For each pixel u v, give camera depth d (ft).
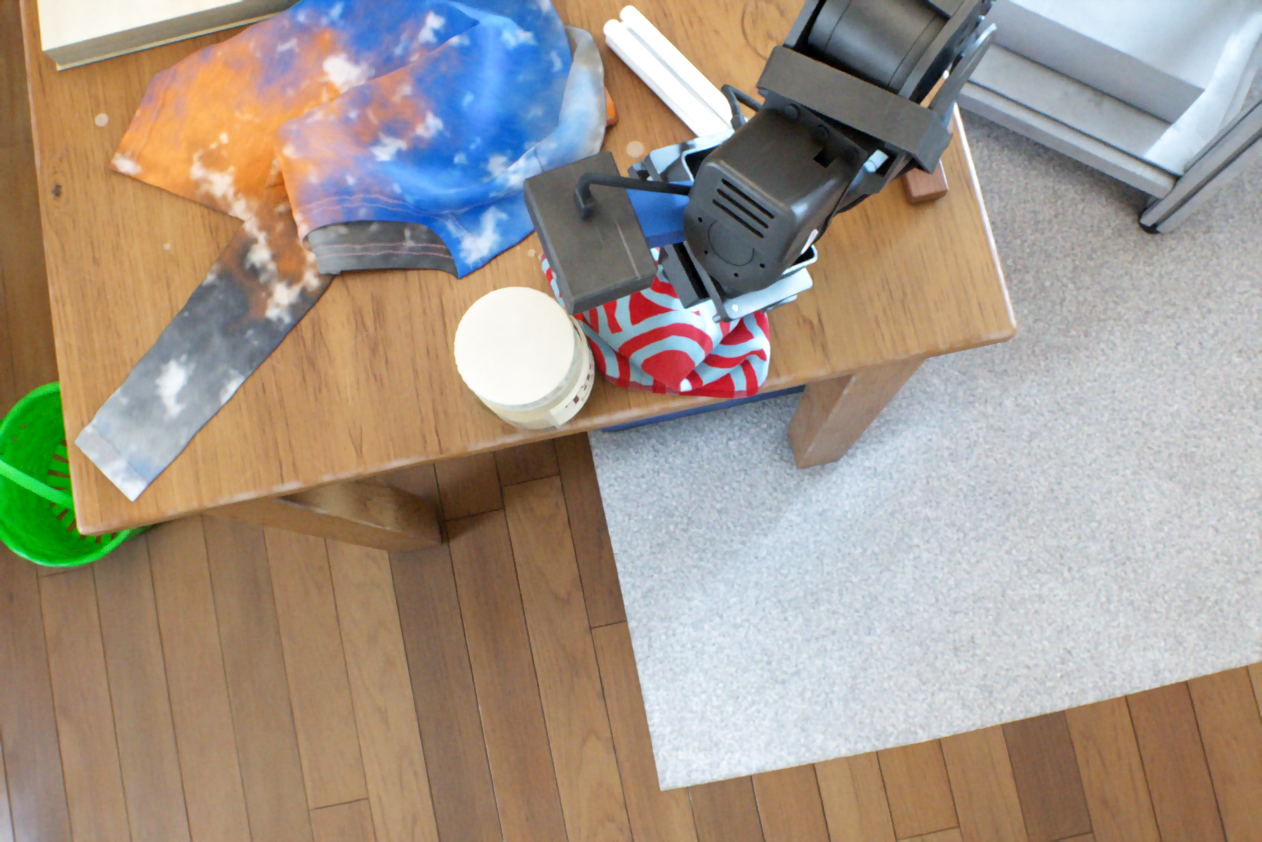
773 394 4.988
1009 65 4.818
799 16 1.715
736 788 4.937
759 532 5.073
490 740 5.020
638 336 2.376
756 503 5.093
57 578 5.226
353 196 2.552
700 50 2.647
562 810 4.969
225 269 2.622
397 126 2.629
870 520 5.056
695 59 2.645
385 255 2.582
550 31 2.649
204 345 2.597
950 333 2.520
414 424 2.553
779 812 4.912
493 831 4.962
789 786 4.926
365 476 2.579
